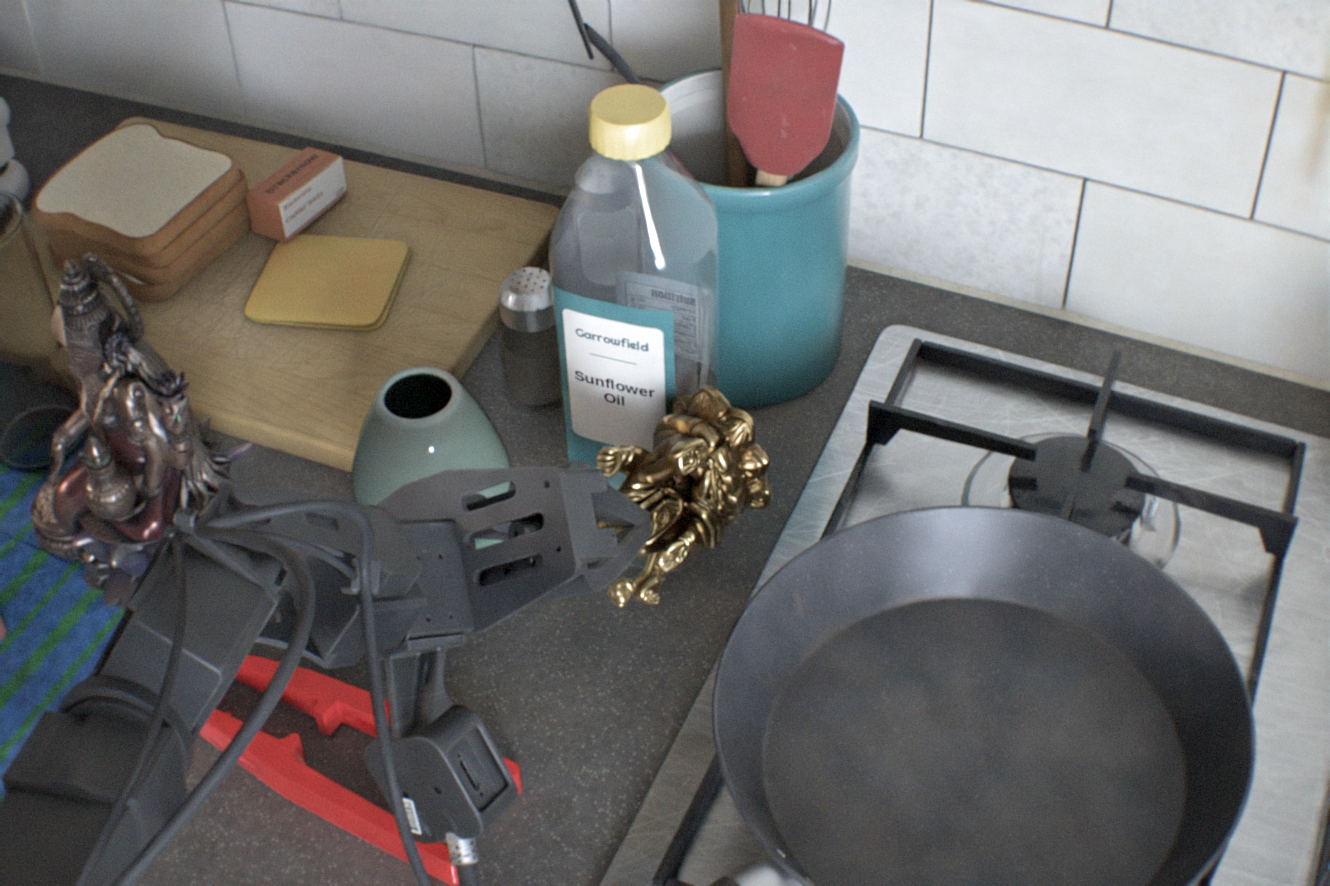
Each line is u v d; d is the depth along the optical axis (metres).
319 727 0.824
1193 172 0.920
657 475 0.754
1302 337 0.959
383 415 0.845
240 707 0.842
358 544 0.608
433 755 0.625
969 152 0.981
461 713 0.638
